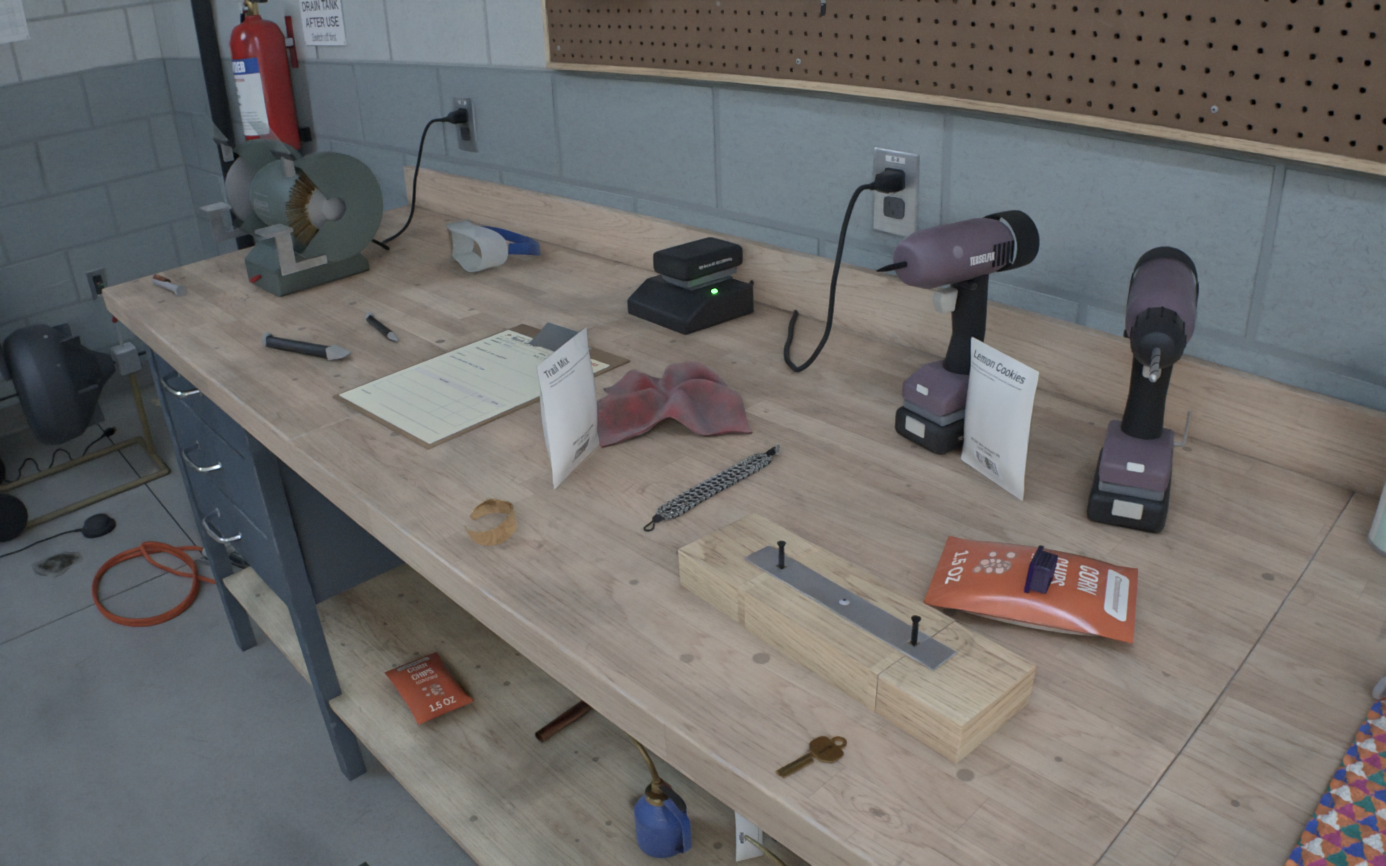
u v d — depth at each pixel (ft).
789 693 2.418
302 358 4.547
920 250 3.122
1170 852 1.891
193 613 7.633
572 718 5.498
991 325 3.993
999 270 3.429
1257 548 2.848
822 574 2.652
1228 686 2.323
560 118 5.717
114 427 10.775
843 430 3.667
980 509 3.138
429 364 4.363
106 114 10.617
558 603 2.786
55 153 10.352
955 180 3.981
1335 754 2.082
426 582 6.806
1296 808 1.956
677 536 3.076
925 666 2.296
